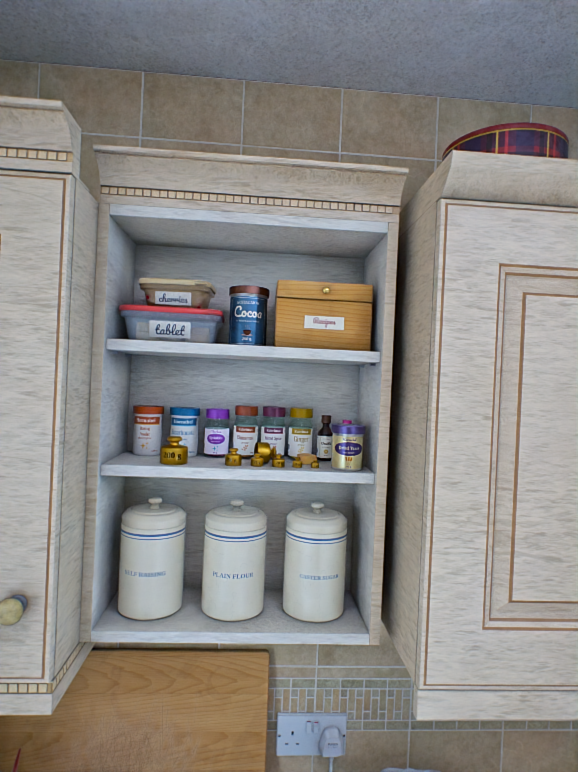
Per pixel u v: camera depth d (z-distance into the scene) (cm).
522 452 74.4
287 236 90.7
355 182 83.6
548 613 75.8
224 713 101.2
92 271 81.3
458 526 73.7
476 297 73.6
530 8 81.5
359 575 95.8
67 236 70.9
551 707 75.2
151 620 87.5
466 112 107.3
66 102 101.8
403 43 91.1
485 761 108.5
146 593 87.0
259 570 90.6
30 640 70.6
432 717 74.0
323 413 103.8
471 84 102.4
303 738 104.8
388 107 106.2
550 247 74.3
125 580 88.0
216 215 83.9
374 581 86.1
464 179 71.3
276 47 93.7
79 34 92.6
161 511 90.2
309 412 98.2
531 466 74.5
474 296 73.6
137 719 99.9
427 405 75.3
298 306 88.7
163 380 101.5
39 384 70.5
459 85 102.9
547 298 74.5
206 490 102.2
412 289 84.9
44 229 70.4
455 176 71.0
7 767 97.0
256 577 90.0
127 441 101.1
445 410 73.4
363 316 89.5
